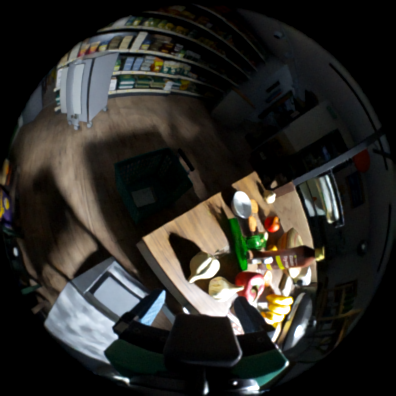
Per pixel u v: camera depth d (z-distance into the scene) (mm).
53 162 570
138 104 1341
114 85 918
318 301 1190
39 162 434
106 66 402
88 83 389
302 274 439
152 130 1325
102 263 385
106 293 459
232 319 239
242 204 395
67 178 665
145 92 1399
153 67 983
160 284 862
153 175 1091
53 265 394
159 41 519
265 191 496
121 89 1065
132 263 813
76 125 711
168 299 839
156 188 1069
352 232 1277
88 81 369
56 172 591
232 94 1731
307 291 516
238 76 2012
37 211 397
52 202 532
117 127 1073
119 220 867
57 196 576
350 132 742
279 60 1078
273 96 2506
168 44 627
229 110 2064
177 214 1165
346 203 1371
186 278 230
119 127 1088
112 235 800
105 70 443
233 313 248
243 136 2758
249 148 2658
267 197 470
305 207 1785
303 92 1764
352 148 185
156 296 88
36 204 396
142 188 998
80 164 765
